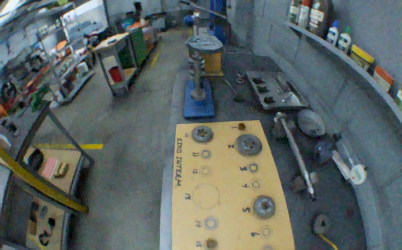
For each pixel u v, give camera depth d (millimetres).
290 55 784
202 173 451
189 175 448
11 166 351
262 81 775
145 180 1338
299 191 389
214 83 776
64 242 659
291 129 499
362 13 197
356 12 221
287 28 736
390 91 190
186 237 324
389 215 143
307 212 340
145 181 1331
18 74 2364
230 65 920
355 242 214
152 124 1820
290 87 738
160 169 1420
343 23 309
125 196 1217
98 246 845
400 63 123
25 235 296
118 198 1196
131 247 901
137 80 2565
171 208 380
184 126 580
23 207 402
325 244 255
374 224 196
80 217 999
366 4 157
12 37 1532
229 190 412
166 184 429
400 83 142
